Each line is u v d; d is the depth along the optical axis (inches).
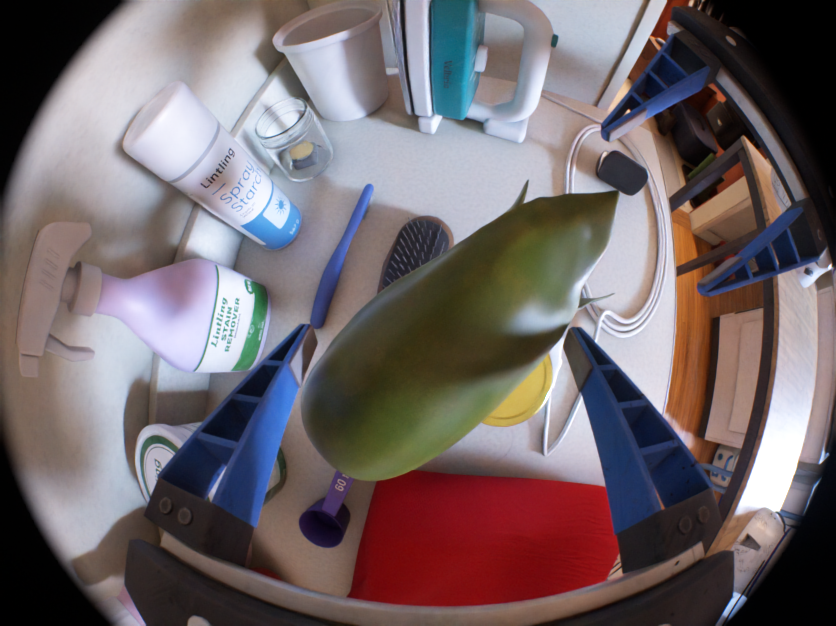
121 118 4.23
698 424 40.04
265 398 2.75
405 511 8.52
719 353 38.15
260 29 7.88
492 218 12.04
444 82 9.16
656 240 11.34
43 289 2.26
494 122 11.82
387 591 7.47
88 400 5.26
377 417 3.24
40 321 2.23
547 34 6.19
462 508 8.70
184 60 5.35
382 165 12.80
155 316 6.04
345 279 12.14
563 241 3.48
